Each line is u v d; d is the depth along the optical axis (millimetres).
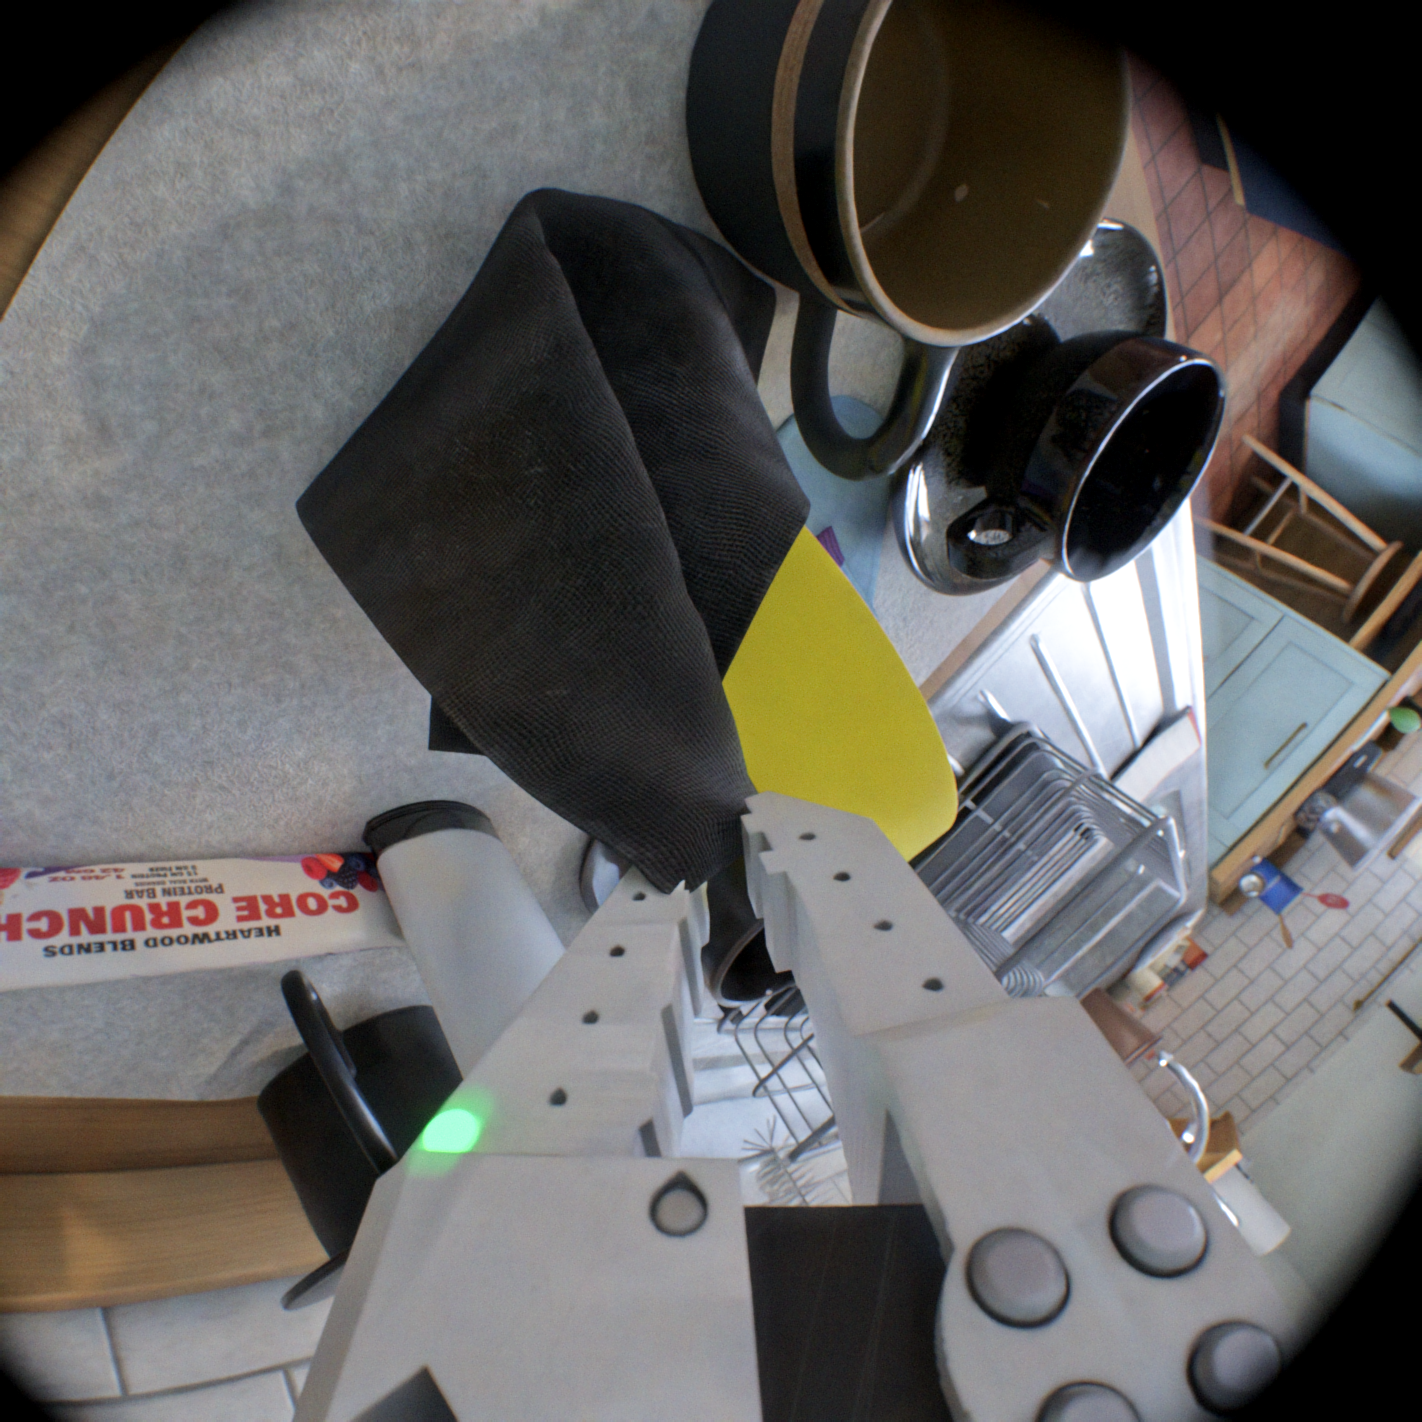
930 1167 50
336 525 155
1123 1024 1823
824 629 134
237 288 147
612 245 153
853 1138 77
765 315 206
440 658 129
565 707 119
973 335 177
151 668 191
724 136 155
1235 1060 2330
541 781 110
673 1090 84
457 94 143
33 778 192
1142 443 278
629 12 145
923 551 296
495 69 142
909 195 202
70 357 138
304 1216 372
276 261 148
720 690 125
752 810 110
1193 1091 1293
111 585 171
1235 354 1968
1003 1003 68
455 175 154
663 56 155
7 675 172
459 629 131
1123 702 607
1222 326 1848
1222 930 2455
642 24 148
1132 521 285
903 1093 55
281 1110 291
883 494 285
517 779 111
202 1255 321
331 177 142
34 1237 275
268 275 149
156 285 139
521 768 112
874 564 310
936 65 178
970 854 603
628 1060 74
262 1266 336
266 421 168
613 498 127
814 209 146
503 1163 59
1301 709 1998
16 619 165
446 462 142
